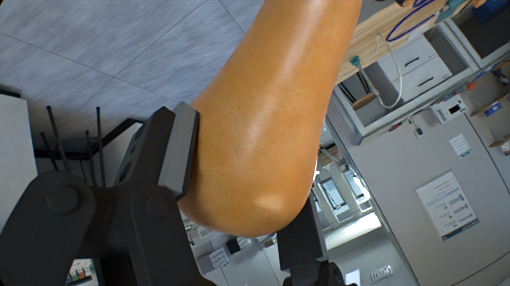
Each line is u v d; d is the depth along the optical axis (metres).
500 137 2.106
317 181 9.860
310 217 0.114
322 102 0.085
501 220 2.125
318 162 9.890
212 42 1.544
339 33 0.076
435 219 2.350
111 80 1.423
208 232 2.559
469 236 2.225
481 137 2.280
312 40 0.075
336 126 2.797
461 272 2.207
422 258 2.358
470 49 1.815
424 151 2.464
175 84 1.759
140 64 1.425
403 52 2.033
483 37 2.335
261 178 0.083
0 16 0.748
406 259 2.409
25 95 1.175
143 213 0.051
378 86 2.470
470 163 2.296
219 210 0.085
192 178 0.085
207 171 0.083
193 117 0.083
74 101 1.416
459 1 0.563
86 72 1.273
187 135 0.076
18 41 0.905
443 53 2.477
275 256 4.298
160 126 0.075
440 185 2.368
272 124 0.080
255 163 0.081
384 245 5.208
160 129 0.075
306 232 0.112
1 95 0.985
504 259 2.056
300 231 0.114
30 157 1.011
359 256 5.364
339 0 0.072
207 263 2.511
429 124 2.471
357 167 2.678
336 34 0.076
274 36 0.077
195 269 0.053
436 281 2.282
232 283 2.865
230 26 1.488
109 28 1.111
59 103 1.364
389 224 2.507
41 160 1.621
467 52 1.847
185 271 0.051
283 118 0.081
